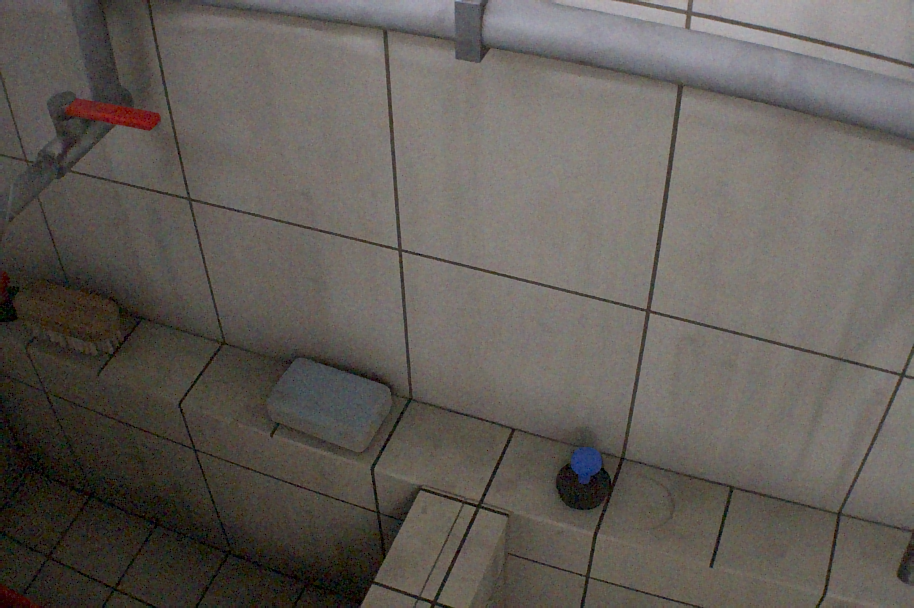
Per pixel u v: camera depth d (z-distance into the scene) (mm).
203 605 1042
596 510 825
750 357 733
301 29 685
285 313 908
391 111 706
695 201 660
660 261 706
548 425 874
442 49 655
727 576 781
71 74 803
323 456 879
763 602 789
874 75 510
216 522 1062
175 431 957
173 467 1012
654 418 818
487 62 649
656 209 677
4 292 994
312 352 932
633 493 836
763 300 693
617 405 824
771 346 718
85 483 1142
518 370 840
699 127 621
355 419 862
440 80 673
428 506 832
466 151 706
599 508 826
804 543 789
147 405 945
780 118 593
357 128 729
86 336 941
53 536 1103
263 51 711
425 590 773
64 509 1132
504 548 845
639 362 781
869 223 616
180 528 1113
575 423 859
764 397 755
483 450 875
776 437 779
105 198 898
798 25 547
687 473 849
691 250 689
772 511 815
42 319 949
